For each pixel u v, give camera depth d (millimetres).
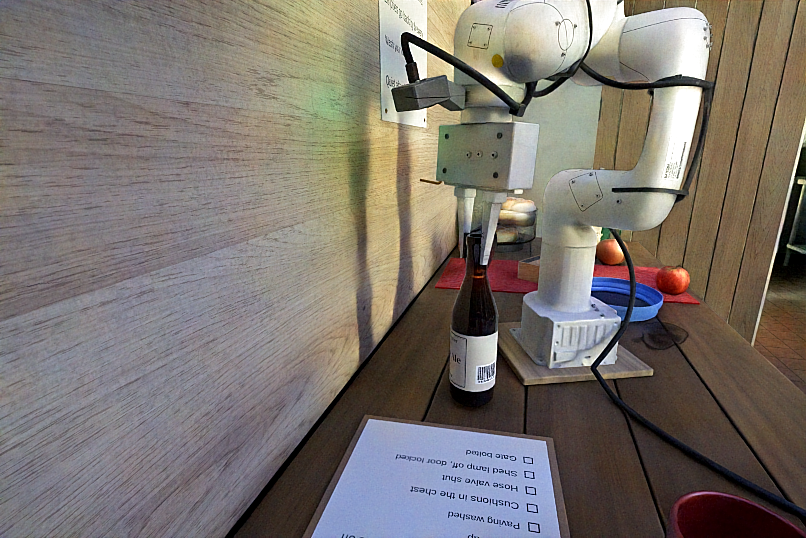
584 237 620
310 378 503
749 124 1912
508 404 564
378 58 641
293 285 451
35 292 213
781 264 4549
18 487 212
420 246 978
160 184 280
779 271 4299
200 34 304
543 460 454
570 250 625
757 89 1870
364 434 498
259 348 400
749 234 2027
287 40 409
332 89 505
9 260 201
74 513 240
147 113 267
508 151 431
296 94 430
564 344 619
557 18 388
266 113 385
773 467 449
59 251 222
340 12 511
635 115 2024
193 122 303
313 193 478
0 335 200
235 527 552
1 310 200
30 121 206
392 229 767
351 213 585
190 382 318
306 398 497
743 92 1887
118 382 261
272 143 397
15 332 206
